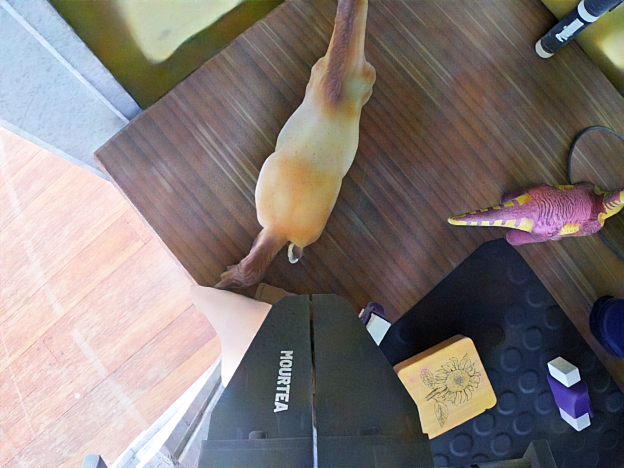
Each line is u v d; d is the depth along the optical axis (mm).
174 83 491
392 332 406
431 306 408
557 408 406
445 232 418
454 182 421
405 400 160
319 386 167
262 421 156
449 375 379
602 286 420
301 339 185
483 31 432
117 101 389
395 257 414
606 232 423
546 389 407
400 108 424
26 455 1091
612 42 425
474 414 377
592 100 432
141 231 1142
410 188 419
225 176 414
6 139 1145
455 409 377
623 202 311
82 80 334
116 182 410
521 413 404
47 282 1125
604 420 407
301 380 169
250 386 168
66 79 322
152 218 409
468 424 402
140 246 1139
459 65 429
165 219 410
